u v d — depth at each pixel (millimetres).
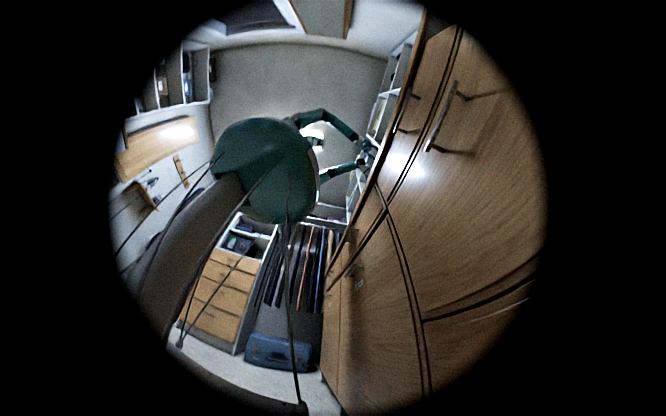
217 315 728
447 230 150
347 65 1166
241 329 744
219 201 384
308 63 1165
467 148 126
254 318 1041
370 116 1480
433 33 147
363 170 838
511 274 54
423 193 217
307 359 659
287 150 405
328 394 322
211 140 1761
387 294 248
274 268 1205
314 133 1789
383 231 345
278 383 371
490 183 93
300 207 559
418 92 234
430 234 182
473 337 60
